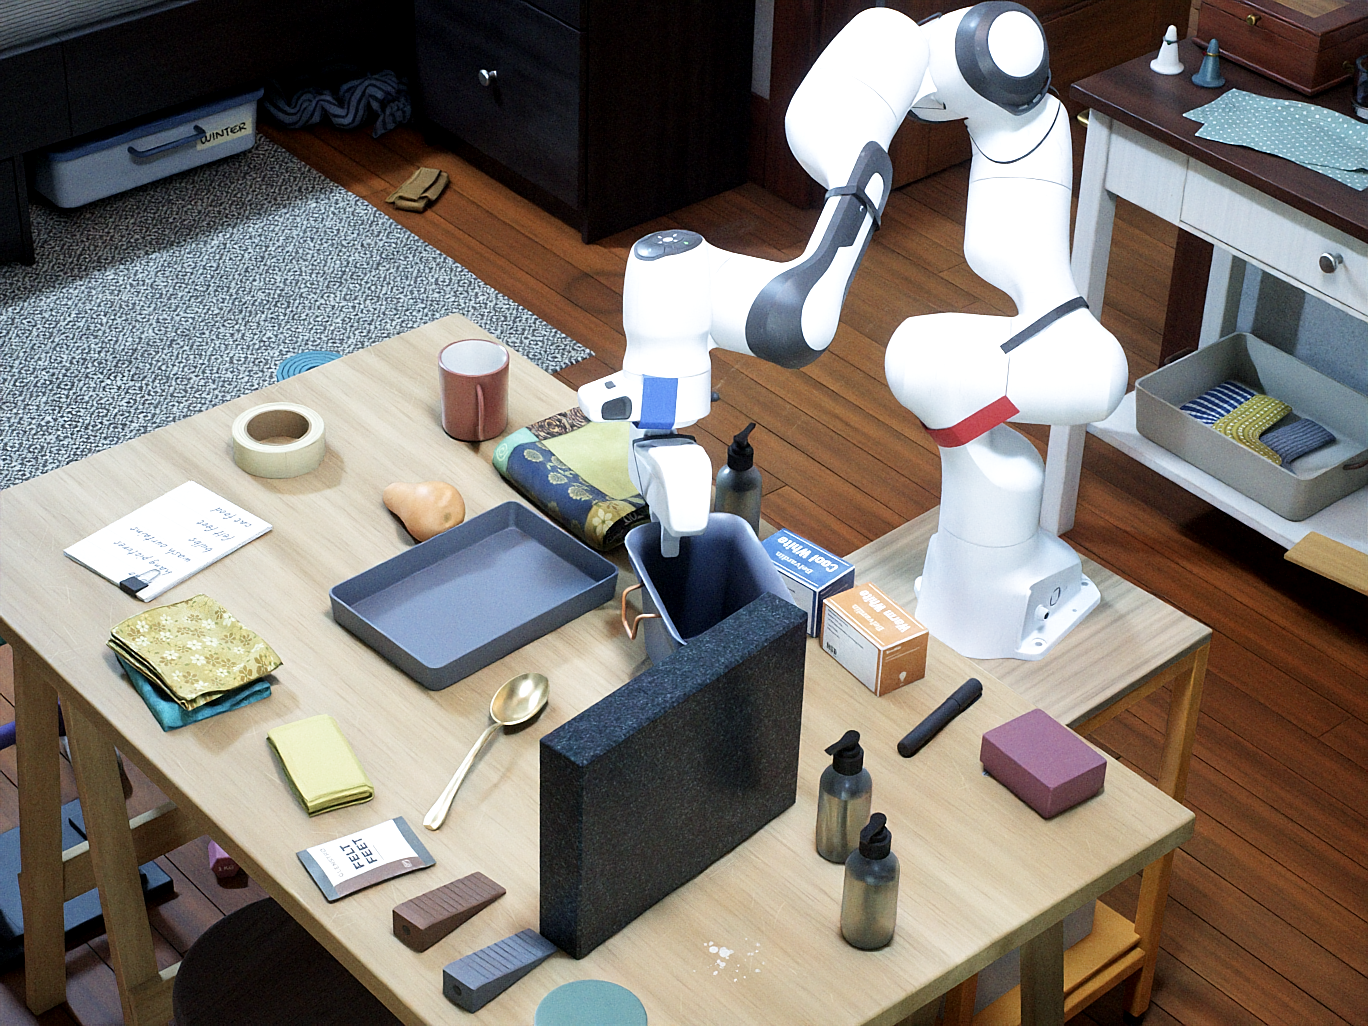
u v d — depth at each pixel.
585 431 3.188
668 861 2.583
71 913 3.614
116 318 4.850
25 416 4.591
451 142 5.381
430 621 2.940
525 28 4.982
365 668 2.879
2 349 4.758
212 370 4.721
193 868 3.719
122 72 4.924
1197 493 4.210
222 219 5.146
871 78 2.879
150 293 4.922
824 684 2.877
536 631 2.915
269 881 2.630
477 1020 2.474
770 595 2.614
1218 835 3.827
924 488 4.498
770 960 2.545
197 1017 2.872
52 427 4.566
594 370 4.762
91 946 3.594
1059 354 2.939
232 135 5.229
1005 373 2.942
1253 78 4.013
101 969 3.561
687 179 5.207
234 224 5.131
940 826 2.702
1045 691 3.084
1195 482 4.210
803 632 2.598
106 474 3.154
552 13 4.902
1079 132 5.532
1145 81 3.996
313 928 2.589
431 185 5.253
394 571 2.986
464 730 2.801
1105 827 2.707
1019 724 2.764
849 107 2.863
